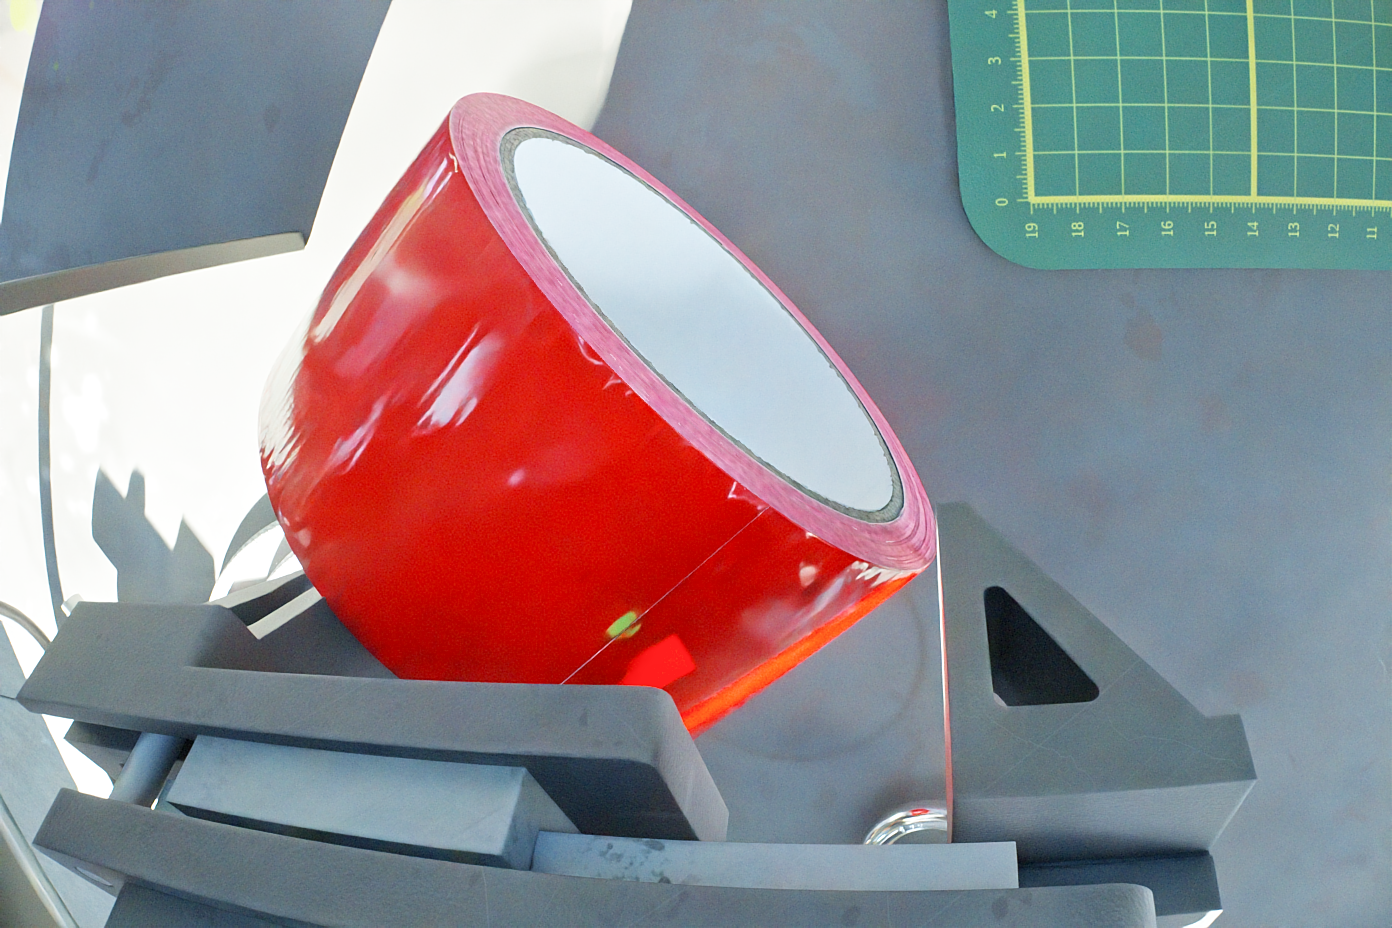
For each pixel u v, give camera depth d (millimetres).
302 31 178
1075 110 156
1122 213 161
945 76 161
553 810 71
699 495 90
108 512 245
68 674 83
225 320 210
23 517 257
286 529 106
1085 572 194
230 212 199
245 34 180
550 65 173
